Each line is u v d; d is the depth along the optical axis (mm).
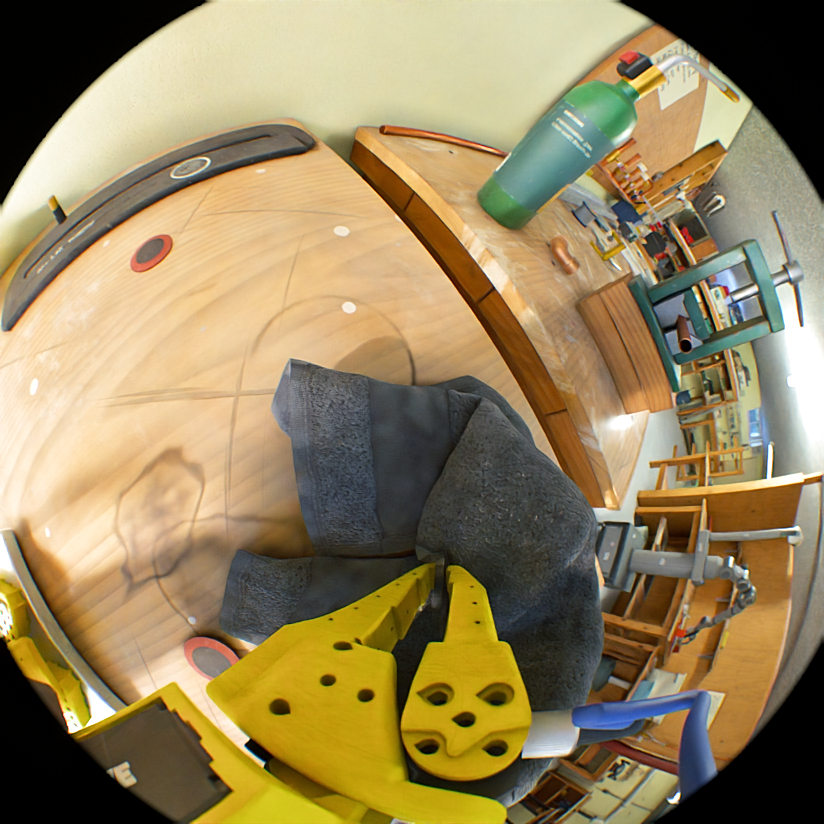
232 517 90
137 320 78
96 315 63
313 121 161
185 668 56
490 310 267
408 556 114
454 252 252
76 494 50
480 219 230
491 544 91
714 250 1563
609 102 59
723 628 522
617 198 801
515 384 167
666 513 1629
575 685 51
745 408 2324
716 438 2857
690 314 179
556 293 259
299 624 56
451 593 84
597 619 76
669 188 627
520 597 81
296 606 82
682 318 184
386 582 97
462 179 243
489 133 288
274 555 94
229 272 103
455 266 263
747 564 669
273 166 121
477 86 165
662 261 1745
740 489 958
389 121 209
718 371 2580
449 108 209
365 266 137
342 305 127
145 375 79
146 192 68
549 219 325
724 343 150
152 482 75
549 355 238
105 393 67
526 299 227
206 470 88
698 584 761
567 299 269
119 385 72
